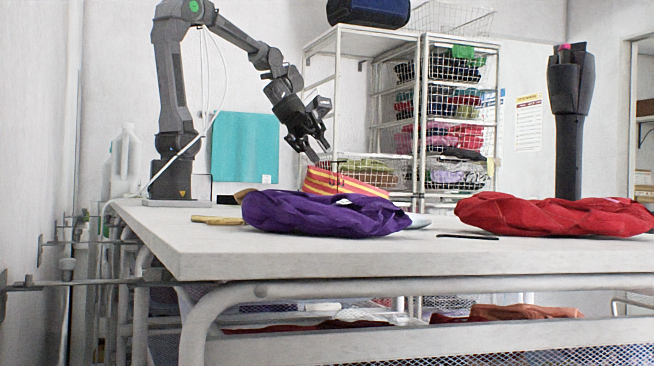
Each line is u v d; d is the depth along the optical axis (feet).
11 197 1.946
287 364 1.409
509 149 15.370
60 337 6.115
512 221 2.086
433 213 10.005
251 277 1.316
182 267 1.266
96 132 10.277
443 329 1.551
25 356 2.628
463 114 10.483
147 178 10.552
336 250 1.403
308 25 11.586
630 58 12.295
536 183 14.395
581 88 2.617
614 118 12.327
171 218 2.640
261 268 1.324
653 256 1.709
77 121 8.462
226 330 2.400
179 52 4.282
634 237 2.289
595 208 2.102
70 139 6.589
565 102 2.615
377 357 1.487
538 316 2.527
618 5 12.351
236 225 2.210
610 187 12.356
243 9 11.158
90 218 6.511
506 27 13.131
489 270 1.525
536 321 1.663
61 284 1.811
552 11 13.550
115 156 6.787
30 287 1.790
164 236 1.659
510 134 15.355
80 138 10.191
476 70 10.539
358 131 11.924
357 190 5.166
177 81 4.271
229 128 10.778
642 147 19.160
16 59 1.948
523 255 1.560
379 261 1.421
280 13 11.398
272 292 1.345
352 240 1.713
